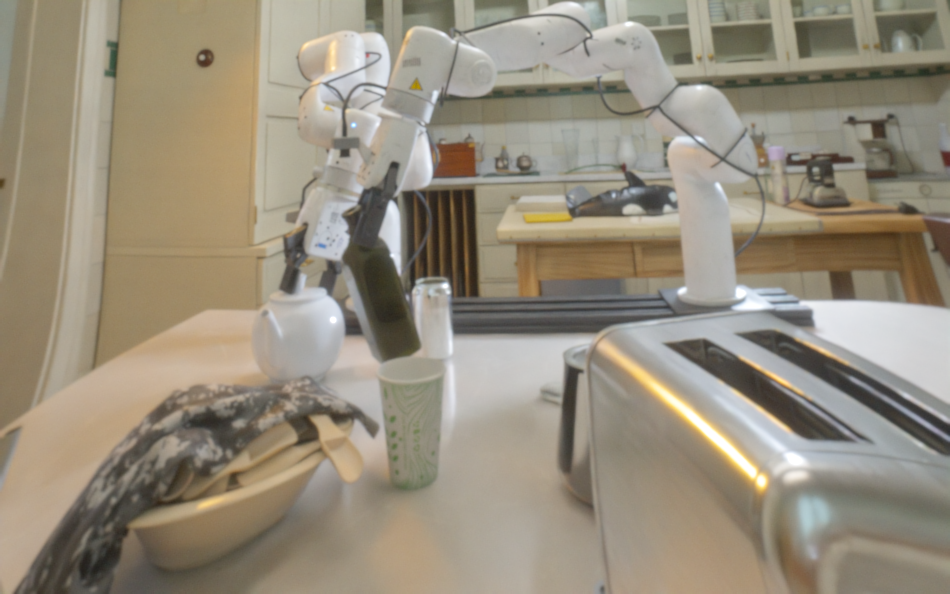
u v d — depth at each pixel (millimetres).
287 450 597
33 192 1869
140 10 2132
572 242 1861
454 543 556
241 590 543
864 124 3448
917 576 279
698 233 1172
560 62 1205
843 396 355
